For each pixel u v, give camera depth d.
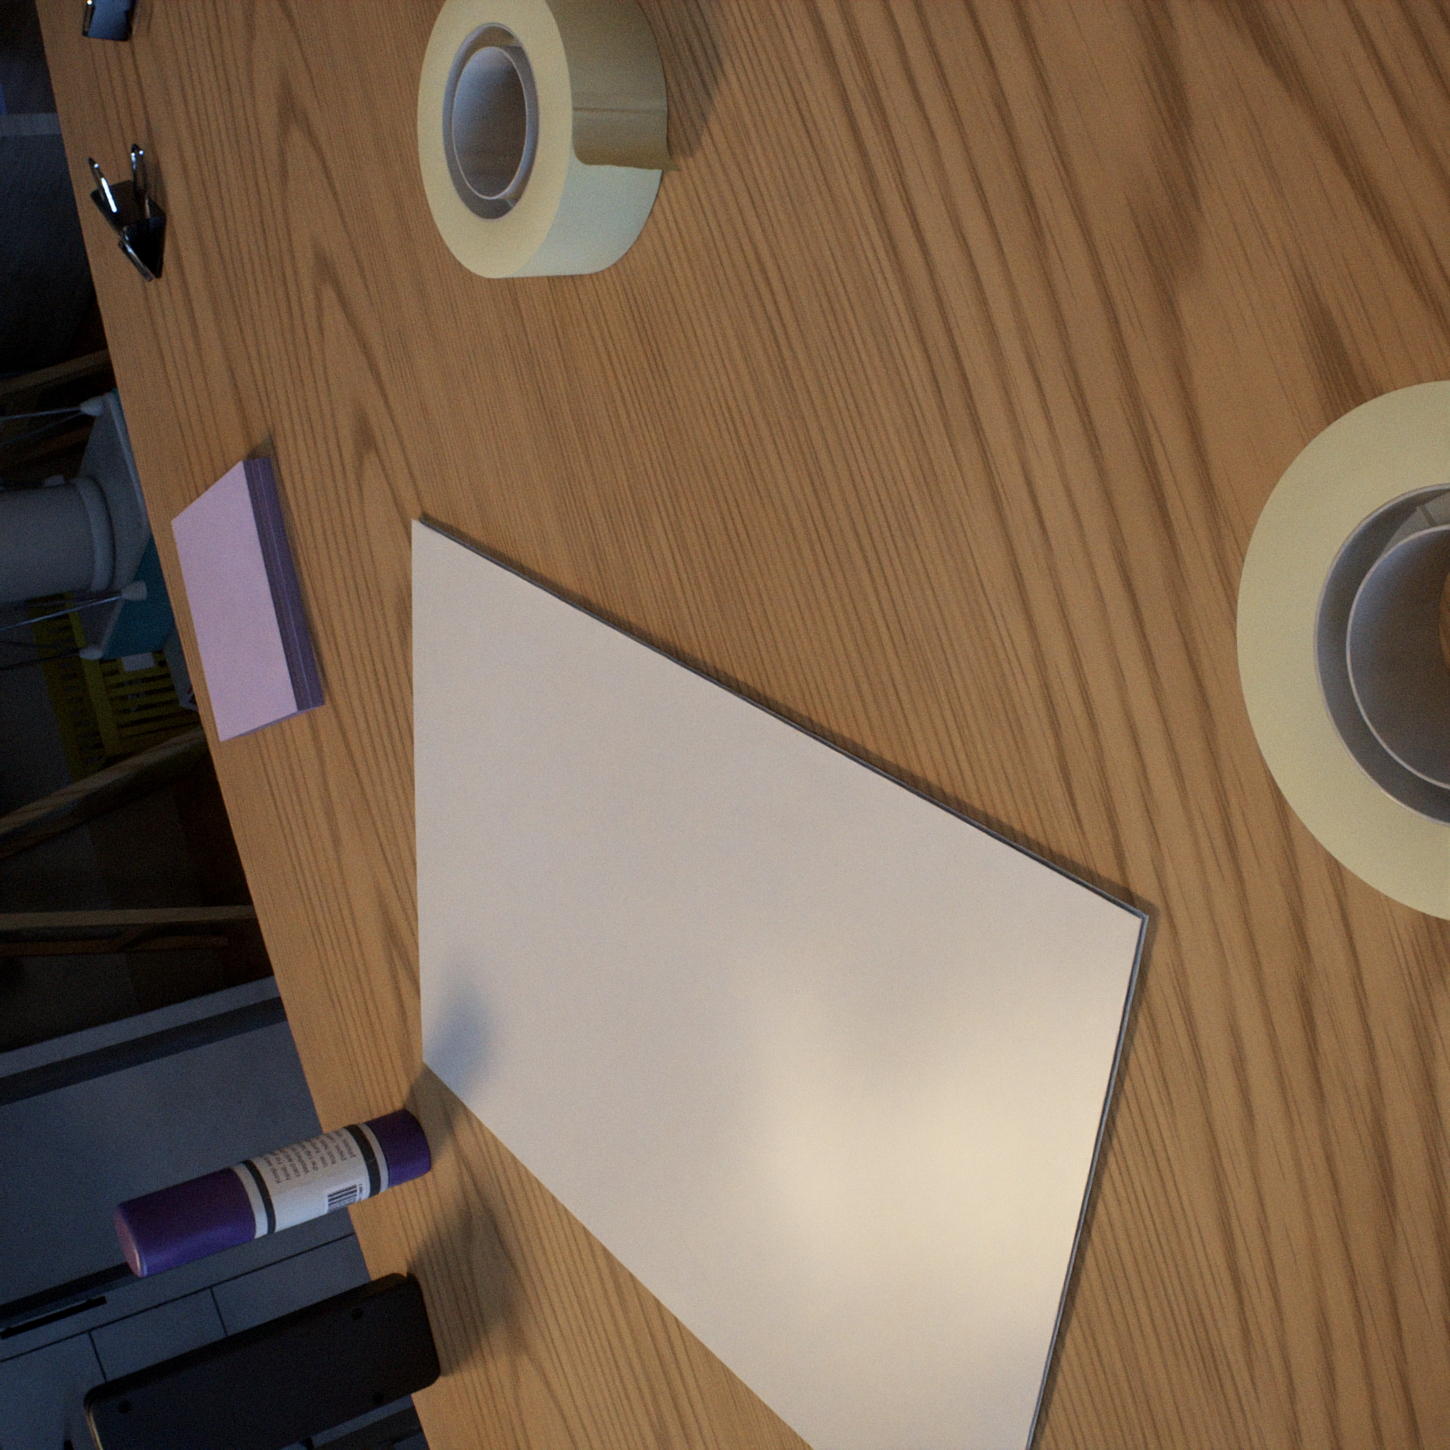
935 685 0.242
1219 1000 0.211
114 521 2.228
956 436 0.228
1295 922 0.199
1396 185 0.167
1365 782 0.165
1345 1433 0.207
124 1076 2.387
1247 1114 0.211
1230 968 0.209
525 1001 0.366
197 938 2.929
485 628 0.344
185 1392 0.421
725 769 0.285
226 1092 2.471
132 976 2.943
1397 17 0.162
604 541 0.305
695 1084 0.315
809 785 0.268
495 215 0.283
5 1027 2.798
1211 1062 0.214
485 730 0.354
